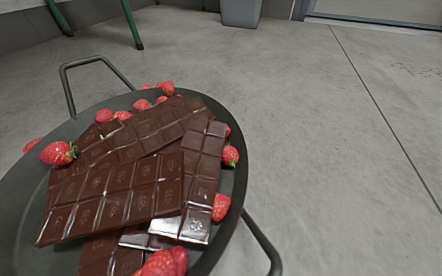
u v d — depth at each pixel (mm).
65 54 570
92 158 236
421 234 226
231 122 329
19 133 324
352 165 299
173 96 339
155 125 271
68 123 296
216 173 227
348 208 247
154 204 180
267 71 534
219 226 218
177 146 255
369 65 591
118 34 723
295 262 201
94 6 789
